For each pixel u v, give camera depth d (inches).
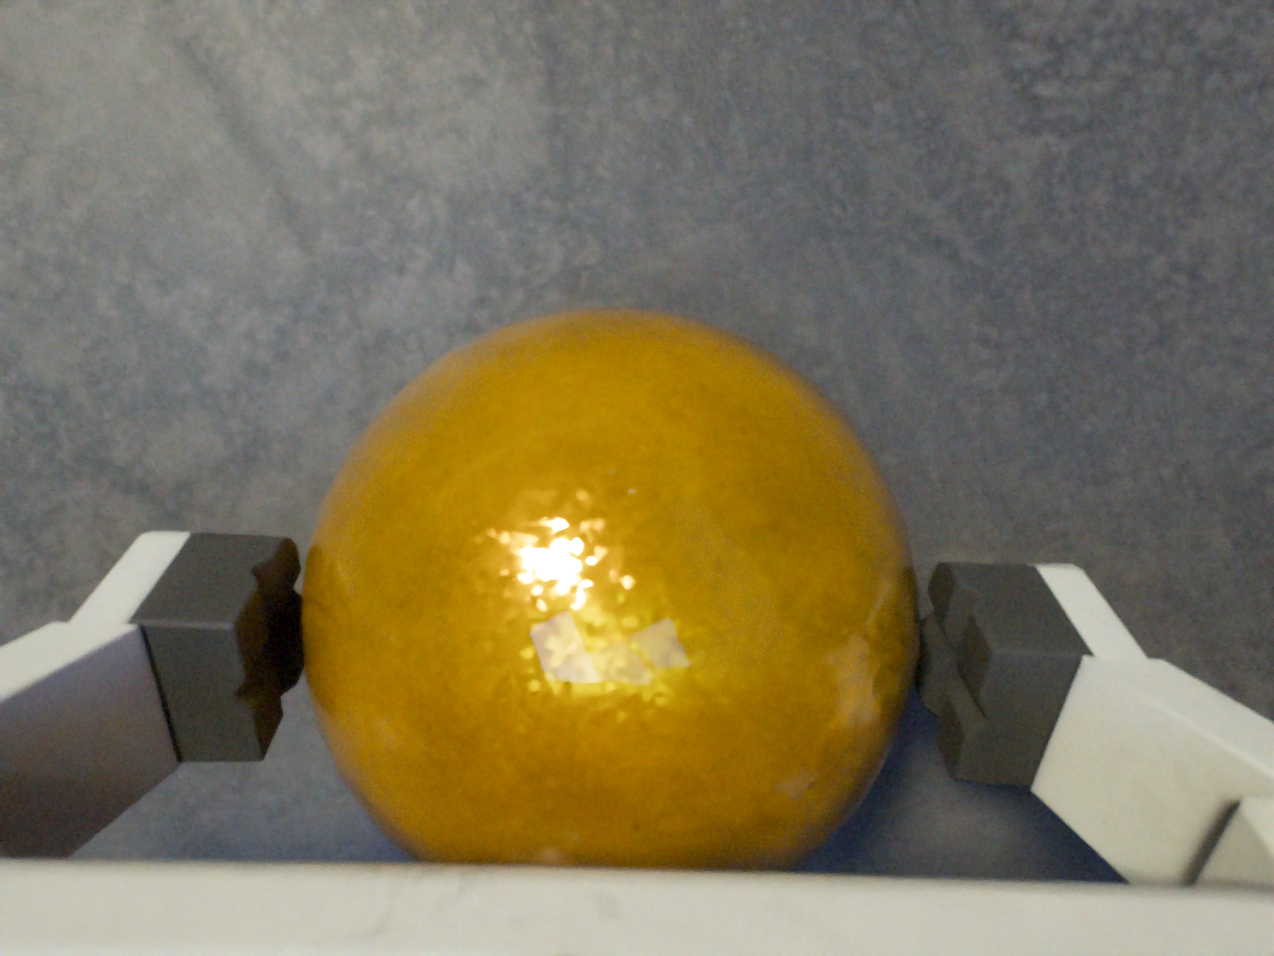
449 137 5.37
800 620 3.13
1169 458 5.87
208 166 5.30
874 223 5.58
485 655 3.01
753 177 5.51
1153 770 3.27
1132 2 5.54
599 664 2.96
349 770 3.52
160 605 3.40
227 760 3.67
